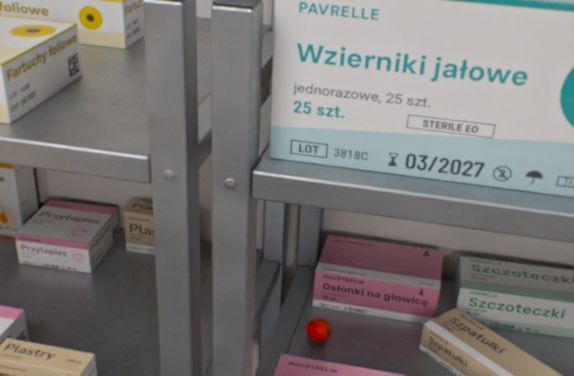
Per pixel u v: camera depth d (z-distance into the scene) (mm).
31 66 691
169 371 737
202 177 1144
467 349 919
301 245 1128
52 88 735
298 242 1127
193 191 646
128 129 673
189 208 643
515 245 1089
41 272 1098
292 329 1007
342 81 586
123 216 1211
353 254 1064
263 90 1053
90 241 1083
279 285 1173
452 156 597
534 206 577
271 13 966
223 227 640
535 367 895
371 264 1043
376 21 558
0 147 651
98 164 638
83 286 1072
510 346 928
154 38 569
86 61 833
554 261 1088
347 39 569
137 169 632
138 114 705
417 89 577
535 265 1060
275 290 1179
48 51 716
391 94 583
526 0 528
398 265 1044
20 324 933
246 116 585
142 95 748
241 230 638
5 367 830
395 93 582
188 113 601
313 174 609
